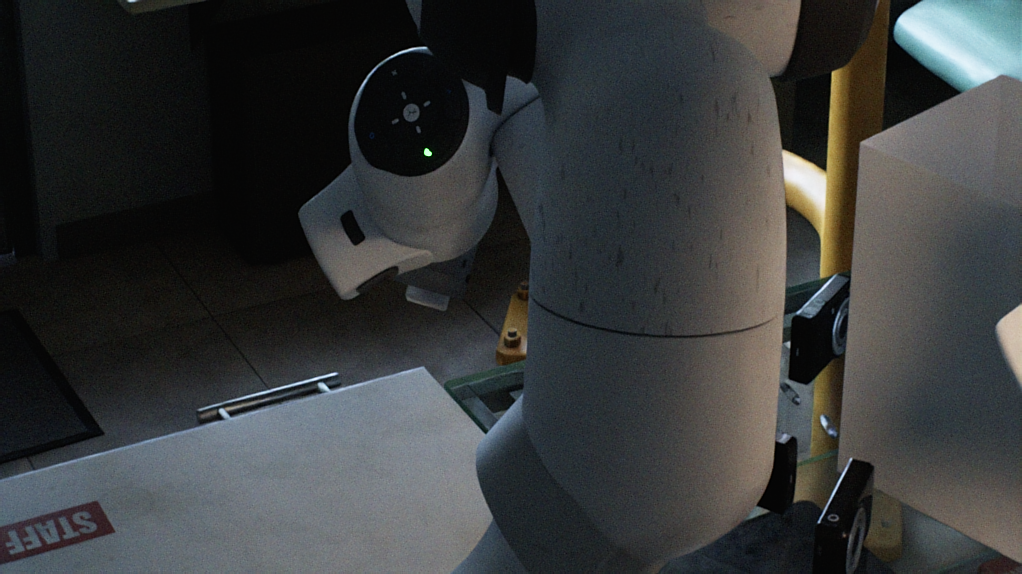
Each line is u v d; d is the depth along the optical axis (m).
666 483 0.889
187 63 4.264
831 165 3.221
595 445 0.891
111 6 4.141
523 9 0.907
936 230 1.644
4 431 3.718
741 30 0.932
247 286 4.191
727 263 0.871
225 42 4.133
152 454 1.822
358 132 1.288
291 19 4.239
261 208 4.201
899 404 1.725
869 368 1.738
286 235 4.251
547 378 0.903
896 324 1.703
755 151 0.873
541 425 0.910
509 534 0.919
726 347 0.880
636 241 0.865
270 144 4.158
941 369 1.682
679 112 0.857
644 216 0.862
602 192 0.867
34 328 4.047
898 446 1.739
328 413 1.880
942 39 4.017
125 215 4.310
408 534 1.722
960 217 1.623
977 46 3.953
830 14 0.934
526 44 0.913
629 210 0.863
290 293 4.167
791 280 4.217
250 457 1.819
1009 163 1.821
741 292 0.877
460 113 1.272
